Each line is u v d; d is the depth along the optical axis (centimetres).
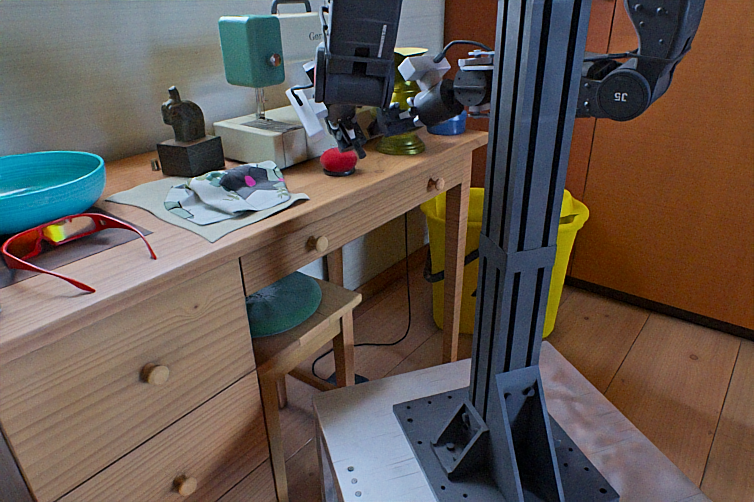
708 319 178.9
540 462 67.1
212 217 80.9
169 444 77.0
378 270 203.1
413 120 81.3
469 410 70.8
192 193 85.5
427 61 78.9
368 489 69.2
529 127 50.2
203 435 81.9
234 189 87.8
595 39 163.6
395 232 205.4
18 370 57.5
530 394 64.8
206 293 75.0
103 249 72.0
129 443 71.5
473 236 161.0
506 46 50.1
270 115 112.7
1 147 95.0
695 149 157.6
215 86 126.0
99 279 64.6
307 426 143.0
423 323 185.8
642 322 183.6
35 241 70.9
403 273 215.9
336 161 96.6
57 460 63.9
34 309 58.7
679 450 133.1
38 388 59.7
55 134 101.4
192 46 118.7
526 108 49.2
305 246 89.3
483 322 64.2
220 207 81.7
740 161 151.6
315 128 80.2
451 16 190.3
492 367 63.8
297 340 103.0
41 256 70.5
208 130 127.7
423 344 174.9
